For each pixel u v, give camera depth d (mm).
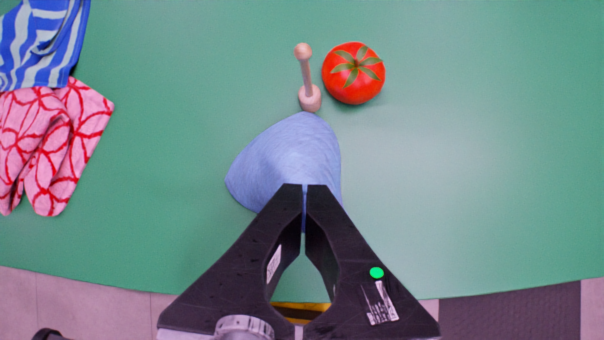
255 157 243
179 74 340
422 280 294
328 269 127
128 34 354
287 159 200
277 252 126
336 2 338
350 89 284
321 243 133
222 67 337
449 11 328
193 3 352
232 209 317
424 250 298
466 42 322
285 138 238
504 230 293
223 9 348
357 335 90
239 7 346
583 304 948
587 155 294
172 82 340
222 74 336
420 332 90
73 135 338
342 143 317
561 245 285
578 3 318
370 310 97
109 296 1089
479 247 293
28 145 305
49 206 316
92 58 355
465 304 987
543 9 320
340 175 303
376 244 302
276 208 139
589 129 298
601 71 305
